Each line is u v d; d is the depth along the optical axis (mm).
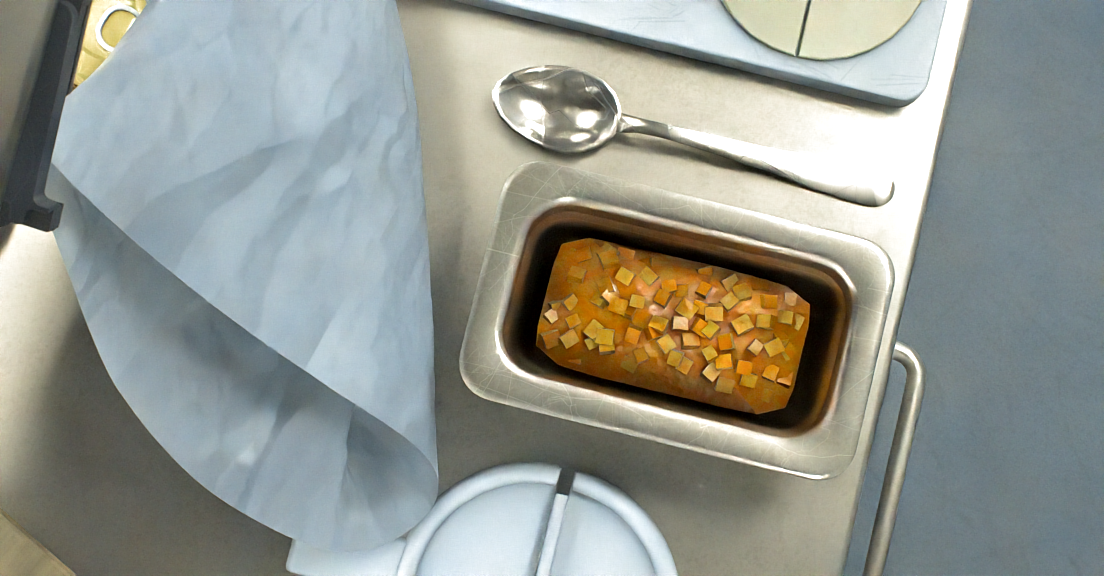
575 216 843
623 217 828
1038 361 1782
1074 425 1775
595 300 838
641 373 840
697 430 812
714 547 871
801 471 810
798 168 887
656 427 813
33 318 884
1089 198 1800
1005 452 1772
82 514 874
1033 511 1766
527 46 899
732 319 838
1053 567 1760
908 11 878
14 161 629
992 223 1797
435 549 867
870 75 878
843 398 814
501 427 878
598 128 888
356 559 859
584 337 838
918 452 1772
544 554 854
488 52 898
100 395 880
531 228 833
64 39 617
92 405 880
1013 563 1760
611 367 840
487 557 867
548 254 876
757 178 891
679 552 871
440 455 876
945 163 1804
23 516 874
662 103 895
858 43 877
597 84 888
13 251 888
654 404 833
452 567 866
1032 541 1762
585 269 844
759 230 822
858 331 817
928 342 1784
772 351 834
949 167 1804
